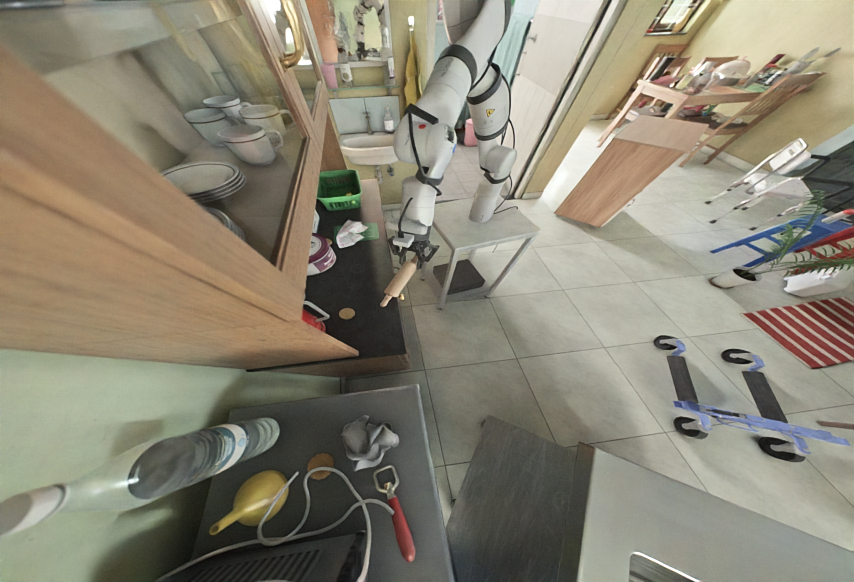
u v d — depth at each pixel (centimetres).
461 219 98.6
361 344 60.7
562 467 48.9
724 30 262.5
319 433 42.4
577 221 216.0
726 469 106.0
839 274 146.5
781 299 161.0
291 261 26.8
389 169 184.4
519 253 109.3
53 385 26.7
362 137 154.9
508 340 145.5
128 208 10.9
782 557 34.4
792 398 123.4
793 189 179.7
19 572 22.4
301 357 50.3
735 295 163.6
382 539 34.2
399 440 41.6
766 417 110.9
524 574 43.5
